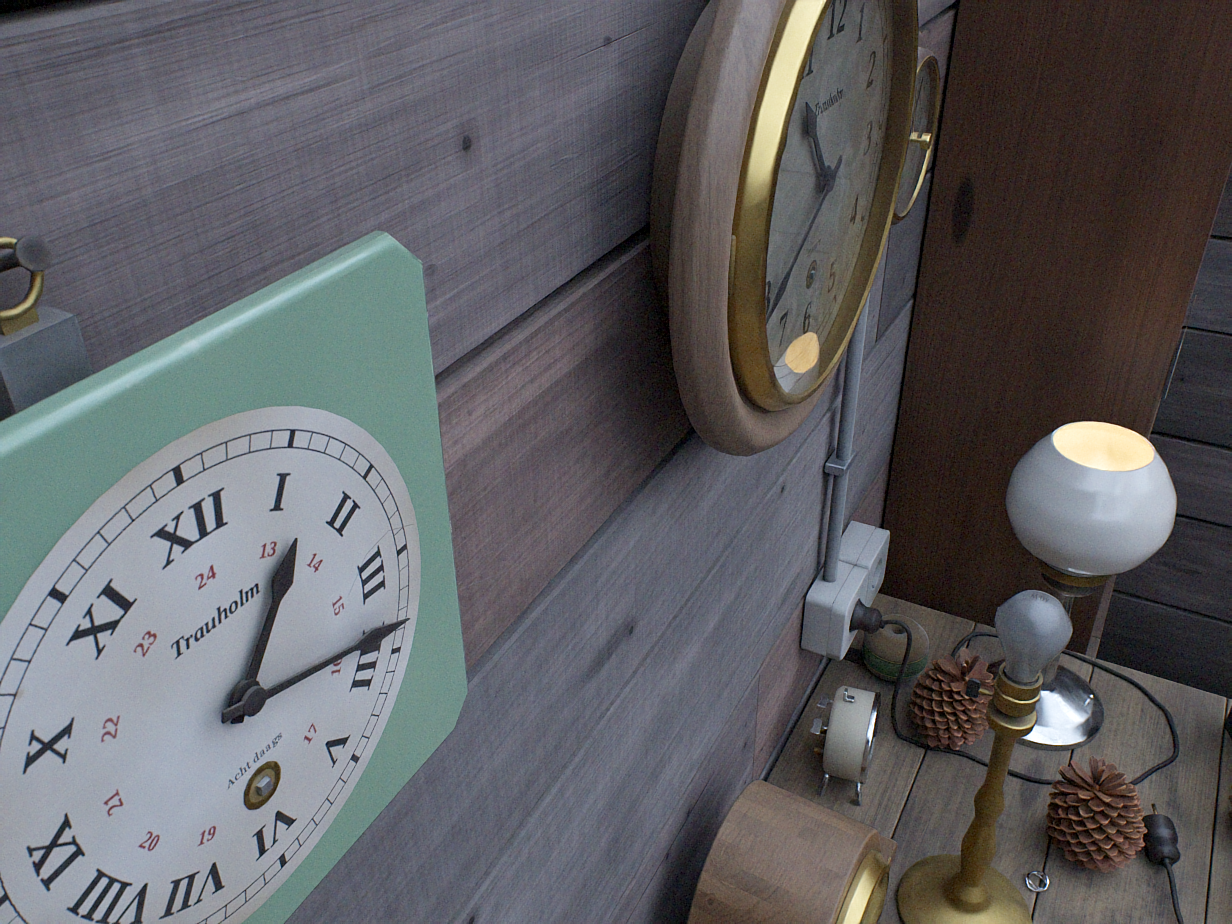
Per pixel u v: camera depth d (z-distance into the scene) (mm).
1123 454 1207
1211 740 1286
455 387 496
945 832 1184
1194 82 1076
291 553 328
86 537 265
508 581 586
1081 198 1177
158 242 333
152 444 275
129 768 298
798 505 1089
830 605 1200
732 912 916
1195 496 2242
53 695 269
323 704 370
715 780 1062
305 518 335
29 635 258
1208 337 2078
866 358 1207
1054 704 1298
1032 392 1311
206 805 331
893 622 1217
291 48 361
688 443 776
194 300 350
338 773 390
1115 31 1087
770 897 907
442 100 436
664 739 892
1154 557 2352
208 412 289
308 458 329
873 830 964
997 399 1337
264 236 370
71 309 312
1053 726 1278
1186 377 2133
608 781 799
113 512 270
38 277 285
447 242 462
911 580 1534
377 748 410
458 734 577
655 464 730
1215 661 2406
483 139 467
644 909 956
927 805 1214
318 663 350
